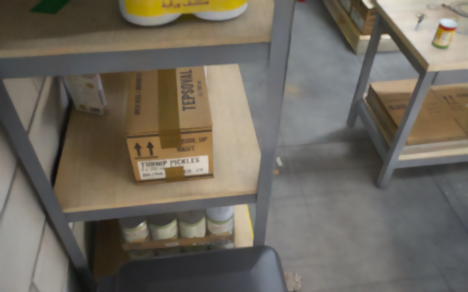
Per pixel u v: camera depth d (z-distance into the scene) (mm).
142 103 992
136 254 1274
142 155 975
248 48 750
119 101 1284
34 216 945
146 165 1000
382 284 1967
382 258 2066
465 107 2375
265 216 1123
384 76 3180
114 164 1097
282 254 2072
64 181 1052
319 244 2116
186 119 954
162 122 945
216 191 1038
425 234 2170
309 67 3248
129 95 1013
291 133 2704
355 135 2701
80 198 1015
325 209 2274
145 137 937
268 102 840
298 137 2678
